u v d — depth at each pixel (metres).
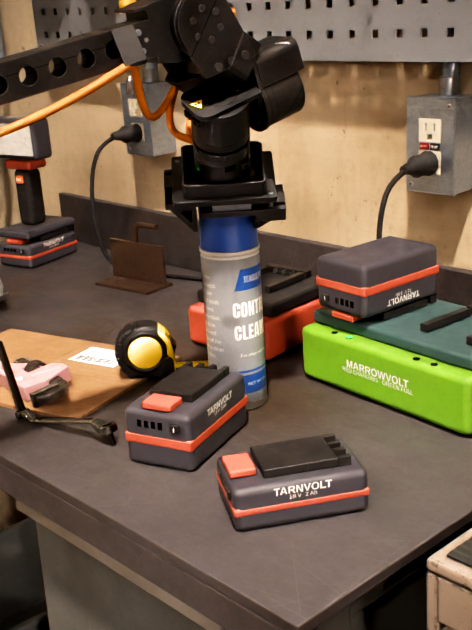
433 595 0.770
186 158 1.027
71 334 1.397
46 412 1.130
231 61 0.905
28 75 0.864
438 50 1.191
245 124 0.941
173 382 1.018
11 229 1.753
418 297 1.143
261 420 1.085
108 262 1.758
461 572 0.746
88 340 1.369
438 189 1.236
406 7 1.209
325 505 0.876
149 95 1.613
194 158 0.982
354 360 1.111
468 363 1.005
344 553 0.827
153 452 0.989
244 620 0.788
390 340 1.084
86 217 1.873
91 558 1.044
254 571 0.810
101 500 0.937
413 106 1.231
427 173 1.222
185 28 0.877
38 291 1.610
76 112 1.864
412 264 1.123
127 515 0.907
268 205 1.007
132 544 0.888
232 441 1.040
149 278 1.601
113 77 0.859
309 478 0.868
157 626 0.978
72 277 1.678
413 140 1.244
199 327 1.305
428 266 1.141
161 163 1.716
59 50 0.842
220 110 0.916
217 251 1.052
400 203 1.352
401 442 1.015
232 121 0.924
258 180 1.006
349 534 0.854
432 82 1.264
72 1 1.702
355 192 1.406
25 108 1.991
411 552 0.827
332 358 1.140
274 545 0.845
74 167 1.919
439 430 1.037
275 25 1.373
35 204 1.758
